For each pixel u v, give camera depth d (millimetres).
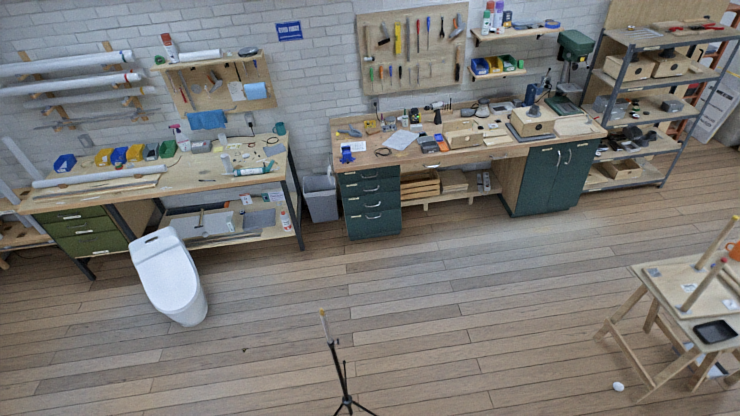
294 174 3718
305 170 3798
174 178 3033
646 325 2699
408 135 3241
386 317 2993
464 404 2475
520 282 3142
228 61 2869
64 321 3192
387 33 2984
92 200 2897
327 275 3347
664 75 3094
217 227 3590
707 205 3633
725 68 3046
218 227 3589
